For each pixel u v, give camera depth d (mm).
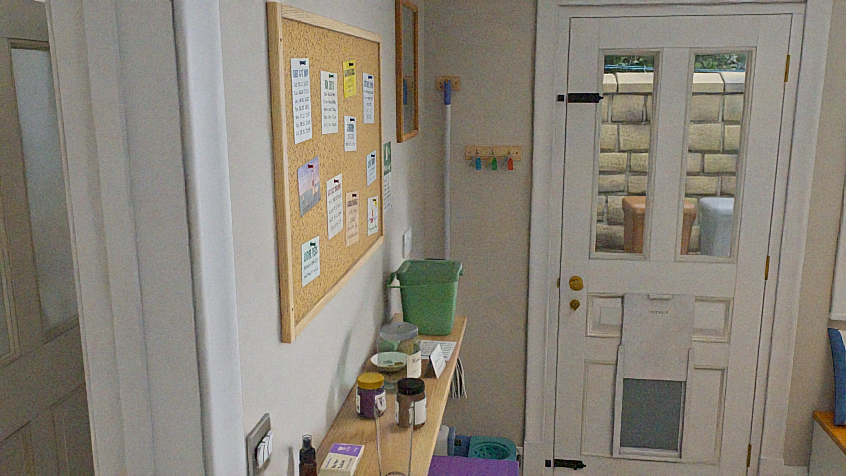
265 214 1192
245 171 1103
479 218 3051
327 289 1537
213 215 960
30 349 2165
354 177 1752
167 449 983
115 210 908
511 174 2993
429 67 2952
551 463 3232
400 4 2277
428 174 3043
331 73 1518
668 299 3002
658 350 3052
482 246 3074
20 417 2127
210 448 981
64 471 2366
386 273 2259
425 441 1558
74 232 943
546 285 3055
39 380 2210
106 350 965
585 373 3127
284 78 1232
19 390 2119
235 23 1051
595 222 3002
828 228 2865
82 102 898
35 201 2203
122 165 894
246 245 1114
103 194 906
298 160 1318
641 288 3017
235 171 1065
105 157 895
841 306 2904
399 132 2359
